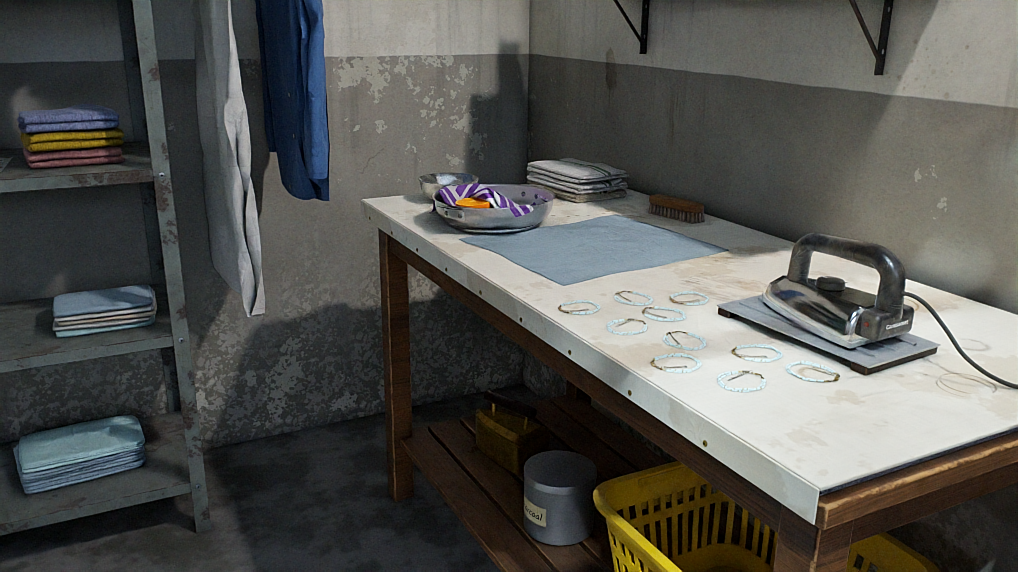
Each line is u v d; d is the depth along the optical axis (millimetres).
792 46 1676
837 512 842
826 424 961
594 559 1749
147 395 2373
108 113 1844
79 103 2094
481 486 1992
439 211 1765
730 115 1858
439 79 2501
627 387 1112
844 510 846
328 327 2564
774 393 1036
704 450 986
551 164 2121
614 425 2278
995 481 1040
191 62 2183
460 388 2843
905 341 1156
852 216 1602
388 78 2430
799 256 1227
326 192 1946
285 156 2113
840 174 1614
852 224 1605
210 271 2356
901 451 904
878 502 869
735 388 1042
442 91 2516
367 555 2024
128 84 2128
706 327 1247
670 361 1126
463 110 2563
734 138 1856
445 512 2199
